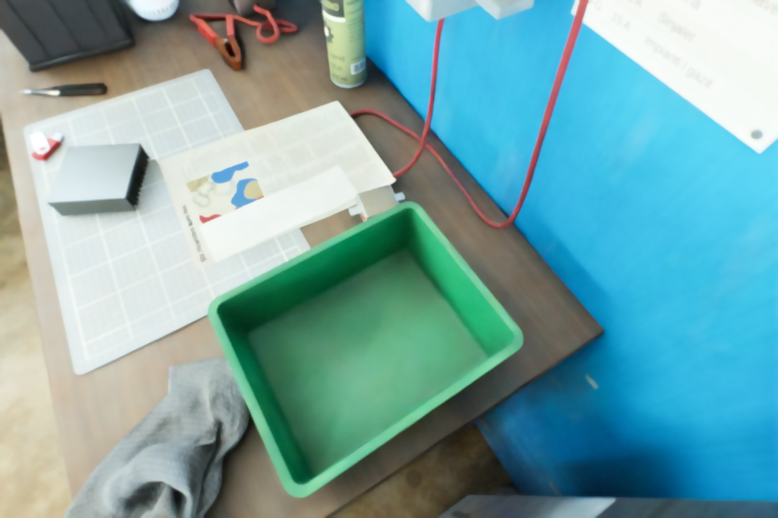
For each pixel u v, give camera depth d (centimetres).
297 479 36.9
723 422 42.9
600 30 35.6
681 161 34.8
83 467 43.5
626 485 65.0
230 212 59.6
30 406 125.1
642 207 40.1
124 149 61.0
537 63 43.7
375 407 46.7
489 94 52.8
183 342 50.3
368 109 70.4
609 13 34.3
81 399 46.8
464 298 48.7
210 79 73.9
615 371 54.9
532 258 57.3
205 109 70.1
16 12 67.0
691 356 42.8
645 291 44.4
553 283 55.5
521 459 103.2
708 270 36.9
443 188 63.1
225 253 56.2
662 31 31.3
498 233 59.3
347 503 42.6
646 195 39.1
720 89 29.6
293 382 47.9
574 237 50.5
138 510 40.5
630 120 37.2
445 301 53.2
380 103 72.1
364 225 48.7
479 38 49.9
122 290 53.3
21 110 69.3
